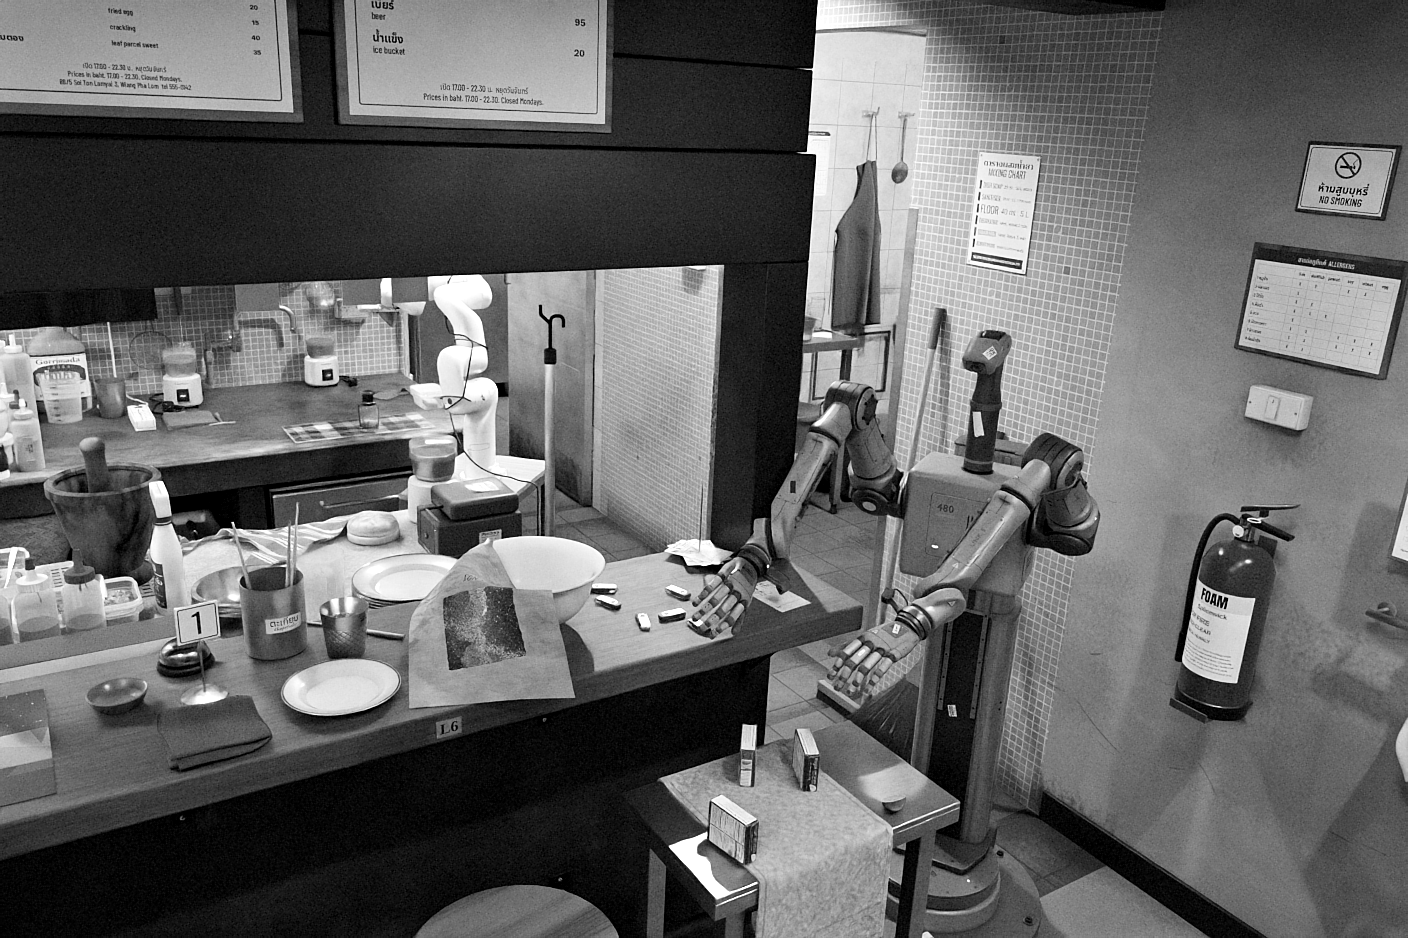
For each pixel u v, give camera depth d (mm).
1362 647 2262
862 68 5226
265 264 1591
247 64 1522
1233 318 2408
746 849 1675
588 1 1756
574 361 5144
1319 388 2269
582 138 1830
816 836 1761
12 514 3036
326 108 1604
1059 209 2762
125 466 2205
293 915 1952
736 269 2156
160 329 3917
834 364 5655
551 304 5279
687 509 4524
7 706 1627
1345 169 2162
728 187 1973
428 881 2087
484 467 3366
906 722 3158
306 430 3601
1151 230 2551
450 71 1672
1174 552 2608
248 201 1556
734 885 1648
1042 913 2702
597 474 5197
